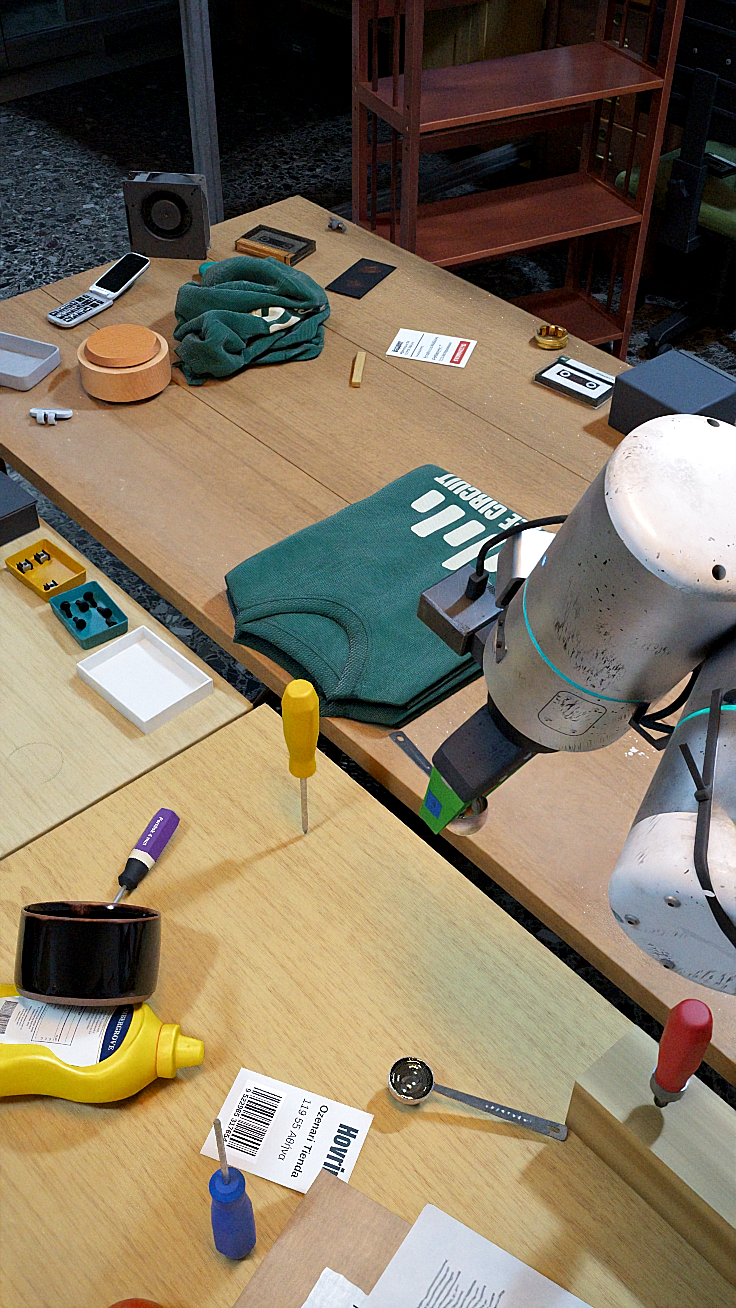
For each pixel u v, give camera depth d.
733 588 0.555
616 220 2.976
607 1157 0.961
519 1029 1.050
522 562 0.709
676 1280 0.907
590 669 0.633
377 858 1.176
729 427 0.593
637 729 0.643
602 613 0.598
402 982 1.081
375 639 1.314
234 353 1.728
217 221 3.141
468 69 2.819
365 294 1.914
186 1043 0.994
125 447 1.618
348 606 1.350
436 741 1.255
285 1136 0.979
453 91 2.723
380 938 1.113
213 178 3.068
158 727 1.320
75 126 4.374
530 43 3.842
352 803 1.223
